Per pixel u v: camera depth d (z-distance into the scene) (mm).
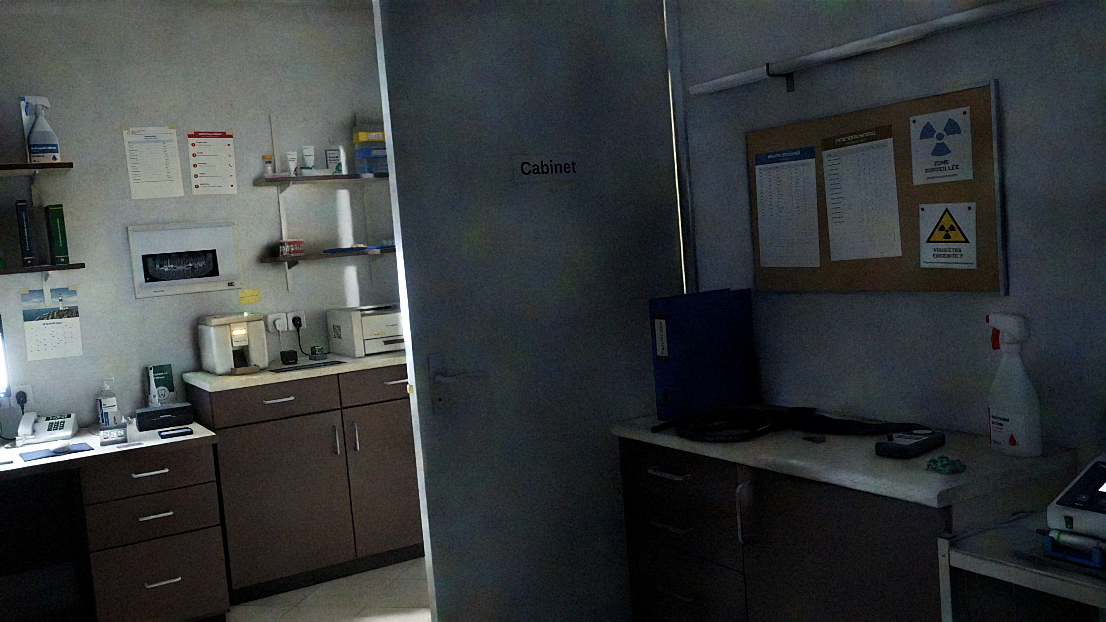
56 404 3967
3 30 3840
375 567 4199
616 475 2785
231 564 3828
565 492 2691
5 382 3685
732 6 2609
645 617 2566
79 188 3991
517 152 2586
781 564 2100
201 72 4224
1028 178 1950
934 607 1768
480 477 2545
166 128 4155
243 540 3850
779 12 2468
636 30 2792
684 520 2375
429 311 2456
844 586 1950
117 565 3438
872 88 2250
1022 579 1467
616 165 2763
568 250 2680
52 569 3974
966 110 2036
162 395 4099
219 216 4277
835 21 2319
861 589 1913
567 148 2672
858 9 2258
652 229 2838
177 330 4199
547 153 2637
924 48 2120
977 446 2008
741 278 2697
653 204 2838
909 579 1809
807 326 2506
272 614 3764
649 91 2822
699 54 2742
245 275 4341
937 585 1757
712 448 2224
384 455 4144
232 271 4241
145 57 4108
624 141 2776
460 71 2490
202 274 4175
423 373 2450
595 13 2713
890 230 2235
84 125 3995
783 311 2573
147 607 3492
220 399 3792
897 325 2264
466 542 2526
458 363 2503
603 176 2739
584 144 2702
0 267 3657
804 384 2537
